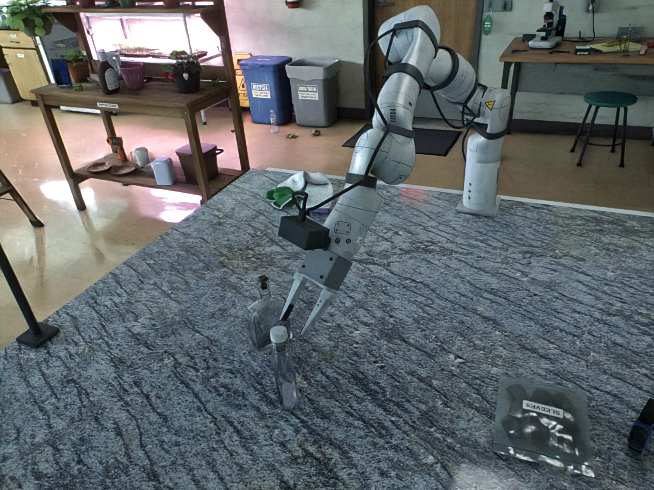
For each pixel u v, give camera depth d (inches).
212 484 31.27
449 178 146.44
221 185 126.37
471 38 171.36
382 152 32.80
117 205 145.09
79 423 35.98
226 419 35.36
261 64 185.09
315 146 175.39
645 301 43.21
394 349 40.11
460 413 34.54
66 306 47.80
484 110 51.85
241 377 38.62
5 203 150.78
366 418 34.66
